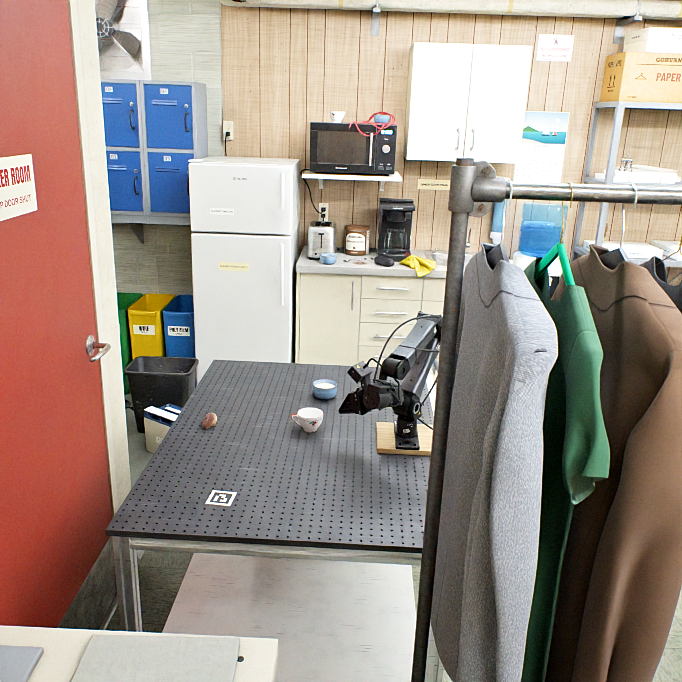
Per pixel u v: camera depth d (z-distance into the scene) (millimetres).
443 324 1093
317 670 1902
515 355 876
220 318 3825
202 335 3861
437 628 1296
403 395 2099
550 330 886
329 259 3785
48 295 1834
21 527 1732
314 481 1917
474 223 4257
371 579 2281
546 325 891
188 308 4449
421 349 2020
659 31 3541
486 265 1082
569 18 3867
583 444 903
